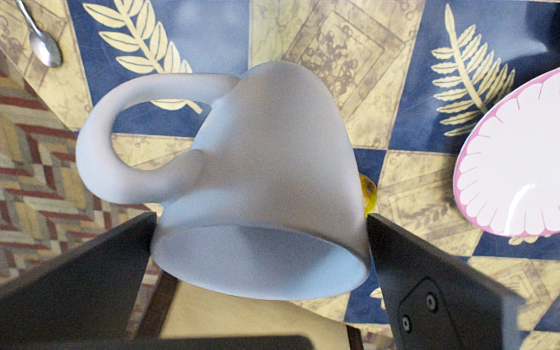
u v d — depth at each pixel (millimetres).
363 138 329
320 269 145
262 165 98
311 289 143
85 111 306
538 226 366
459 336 66
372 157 340
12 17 265
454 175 325
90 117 91
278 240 164
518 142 329
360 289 443
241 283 148
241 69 291
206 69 290
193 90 129
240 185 93
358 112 315
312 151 108
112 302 87
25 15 259
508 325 55
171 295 382
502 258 421
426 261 80
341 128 133
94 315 78
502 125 311
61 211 1287
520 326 493
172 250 125
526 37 285
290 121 114
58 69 286
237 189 93
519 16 277
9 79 1028
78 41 275
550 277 441
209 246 148
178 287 400
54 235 1346
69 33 272
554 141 330
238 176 96
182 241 133
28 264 1420
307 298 143
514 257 421
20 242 1357
